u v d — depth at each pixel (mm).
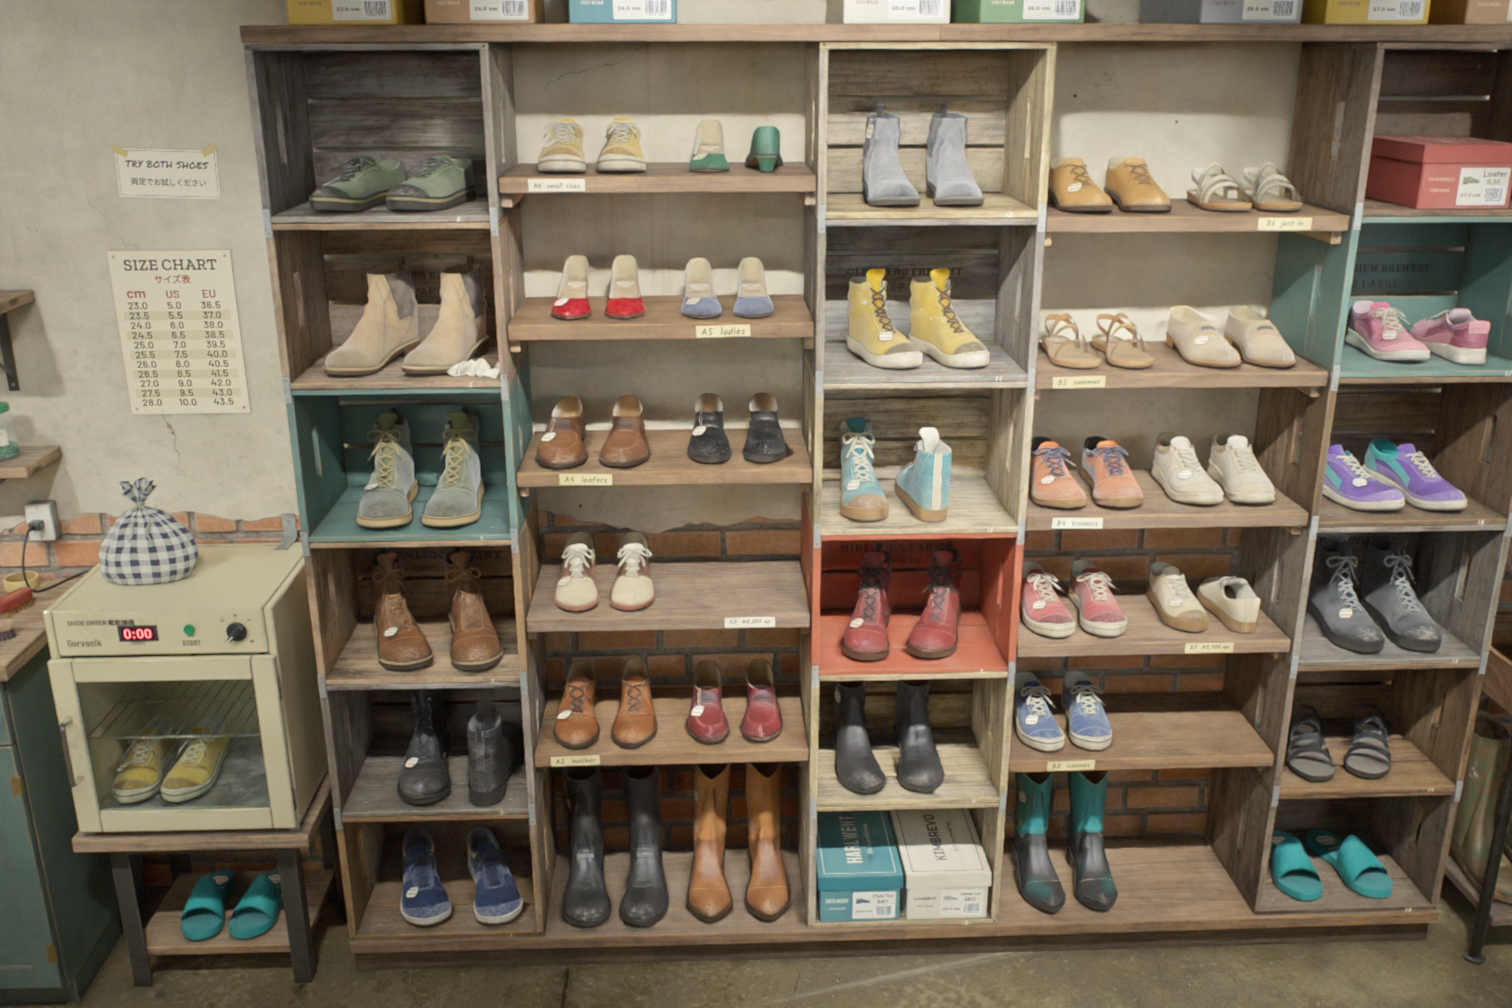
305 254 2746
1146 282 3009
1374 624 2980
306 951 3048
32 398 2991
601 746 2971
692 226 2928
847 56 2788
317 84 2763
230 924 3075
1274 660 3013
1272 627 2979
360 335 2740
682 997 3030
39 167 2830
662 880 3188
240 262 2913
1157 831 3486
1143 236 2975
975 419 3057
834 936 3102
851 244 2916
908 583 3182
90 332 2948
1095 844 3240
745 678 3302
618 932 3091
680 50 2808
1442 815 3105
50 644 2746
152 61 2771
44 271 2901
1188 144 2914
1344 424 3097
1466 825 3266
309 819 2951
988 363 2790
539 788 3041
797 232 2941
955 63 2802
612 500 3124
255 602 2764
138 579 2838
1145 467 3153
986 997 3027
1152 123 2896
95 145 2821
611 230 2923
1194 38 2486
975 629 3090
